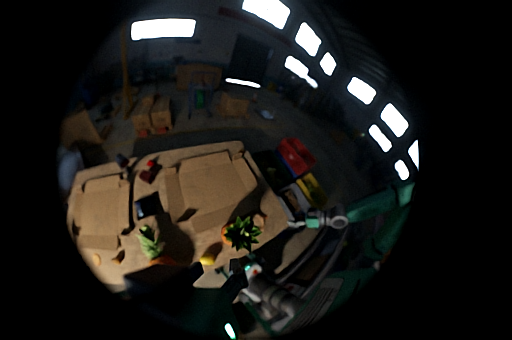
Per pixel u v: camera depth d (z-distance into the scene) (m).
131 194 0.415
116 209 0.327
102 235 0.206
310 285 0.390
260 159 1.725
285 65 6.785
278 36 4.459
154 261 0.218
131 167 0.505
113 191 0.370
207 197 0.543
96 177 0.353
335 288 0.108
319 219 0.308
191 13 2.091
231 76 6.749
